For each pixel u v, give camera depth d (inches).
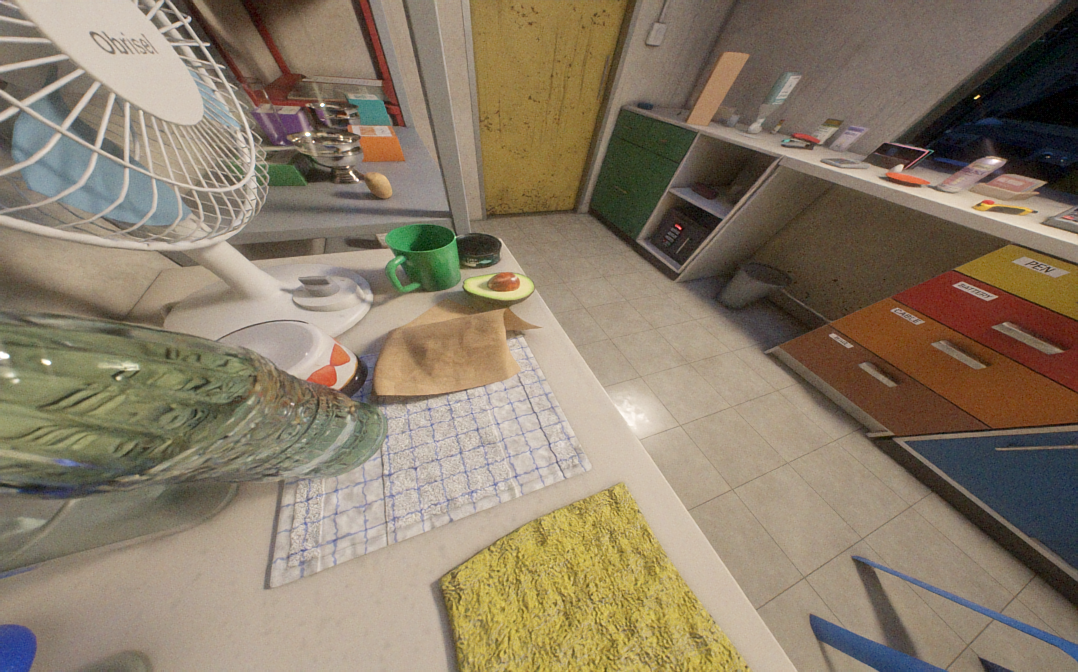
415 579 7.09
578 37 56.11
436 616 6.67
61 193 4.85
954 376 34.02
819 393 49.74
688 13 55.90
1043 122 138.00
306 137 19.35
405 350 10.43
